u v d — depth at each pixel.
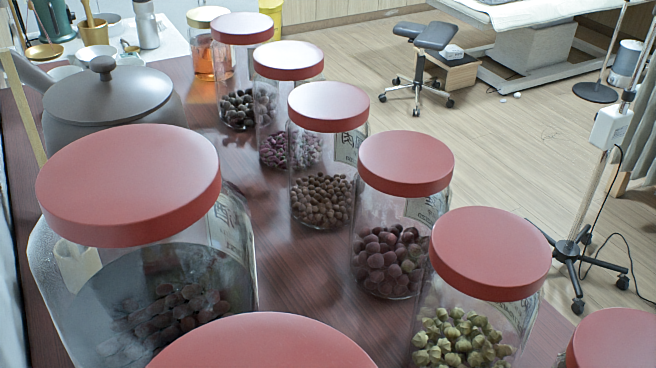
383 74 3.789
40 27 1.936
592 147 3.093
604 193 2.741
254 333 0.247
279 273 0.575
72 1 3.024
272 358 0.237
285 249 0.605
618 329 0.337
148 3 1.853
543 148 3.069
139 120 0.585
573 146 3.095
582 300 2.161
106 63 0.590
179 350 0.239
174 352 0.238
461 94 3.577
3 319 0.449
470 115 3.352
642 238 2.472
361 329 0.519
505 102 3.504
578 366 0.315
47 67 1.762
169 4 3.296
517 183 2.790
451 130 3.200
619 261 2.346
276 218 0.647
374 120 3.269
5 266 0.528
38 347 0.492
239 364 0.234
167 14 3.323
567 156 3.009
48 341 0.497
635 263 2.339
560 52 3.807
